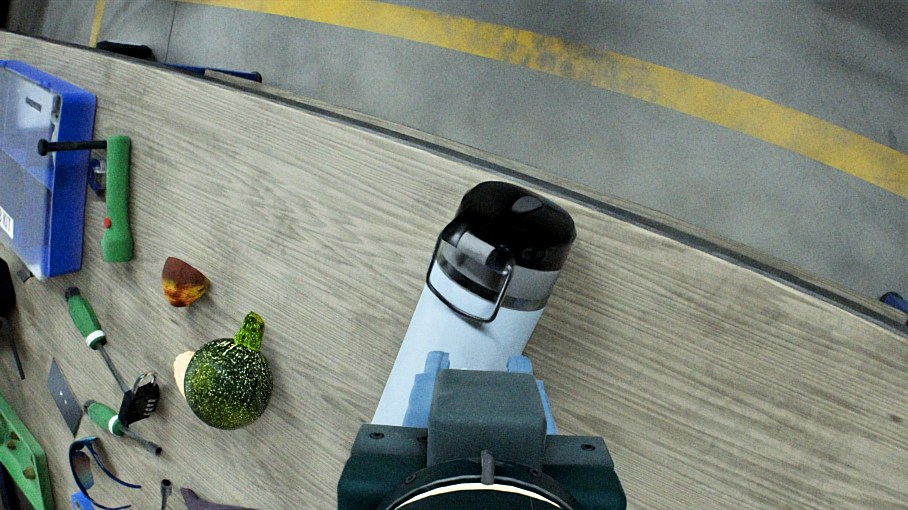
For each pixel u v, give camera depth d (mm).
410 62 1339
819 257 987
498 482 139
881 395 319
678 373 388
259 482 633
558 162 1212
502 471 142
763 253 860
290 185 529
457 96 1297
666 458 401
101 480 864
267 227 553
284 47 1517
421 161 458
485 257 334
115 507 859
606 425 420
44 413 950
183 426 690
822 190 964
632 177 1142
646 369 399
